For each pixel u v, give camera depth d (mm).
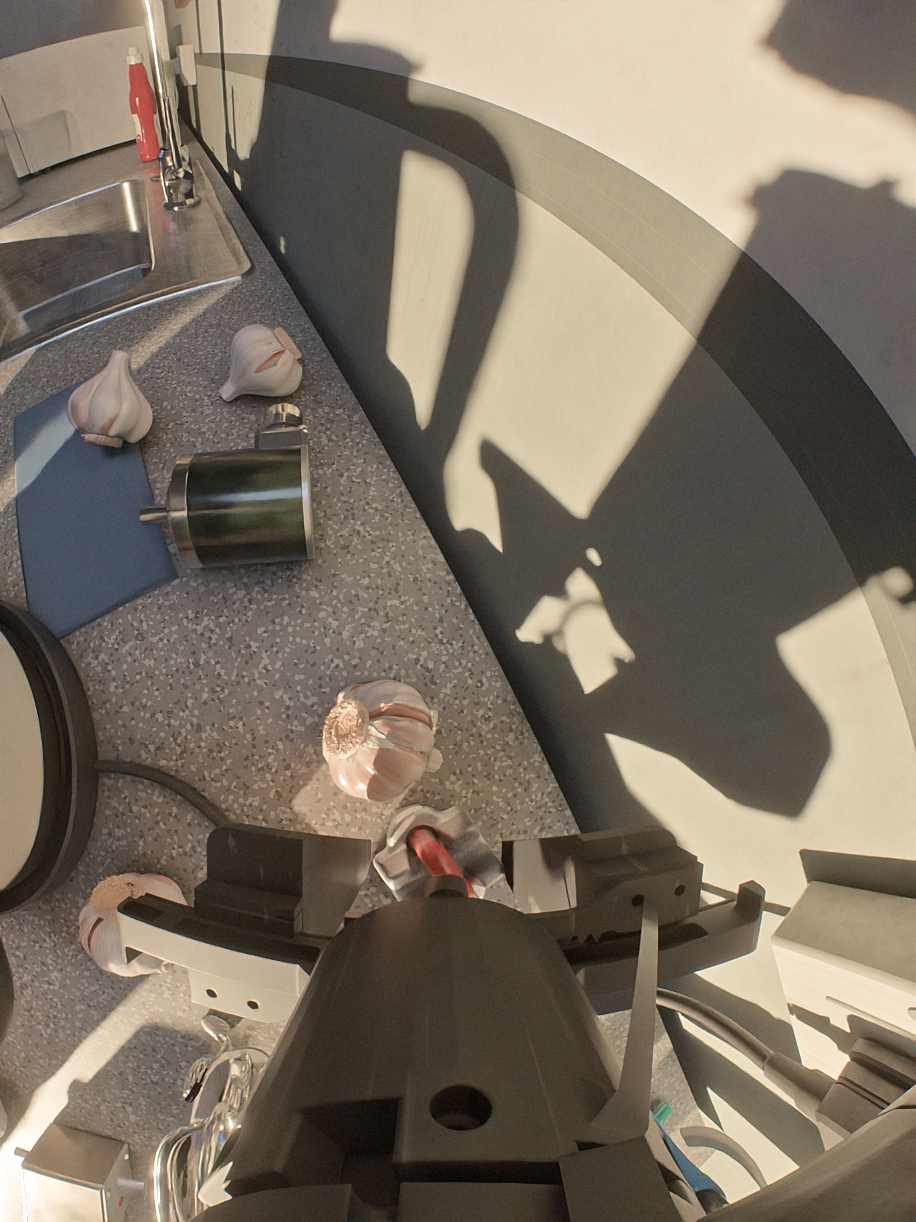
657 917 61
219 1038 110
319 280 287
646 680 131
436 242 145
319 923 95
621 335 94
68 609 190
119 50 339
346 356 298
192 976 69
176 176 309
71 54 300
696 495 92
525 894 113
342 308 268
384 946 51
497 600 222
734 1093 80
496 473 180
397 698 157
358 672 203
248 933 76
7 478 216
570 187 81
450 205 126
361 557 227
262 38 169
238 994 67
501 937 51
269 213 339
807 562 66
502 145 90
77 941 124
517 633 213
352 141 157
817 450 57
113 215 470
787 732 77
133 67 313
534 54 59
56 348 266
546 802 187
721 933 55
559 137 73
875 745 51
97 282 555
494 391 157
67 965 116
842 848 57
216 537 173
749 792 92
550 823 183
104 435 205
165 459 235
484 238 121
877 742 51
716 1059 98
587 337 105
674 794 127
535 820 183
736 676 93
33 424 232
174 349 274
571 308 105
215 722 184
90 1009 108
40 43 365
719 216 53
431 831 154
